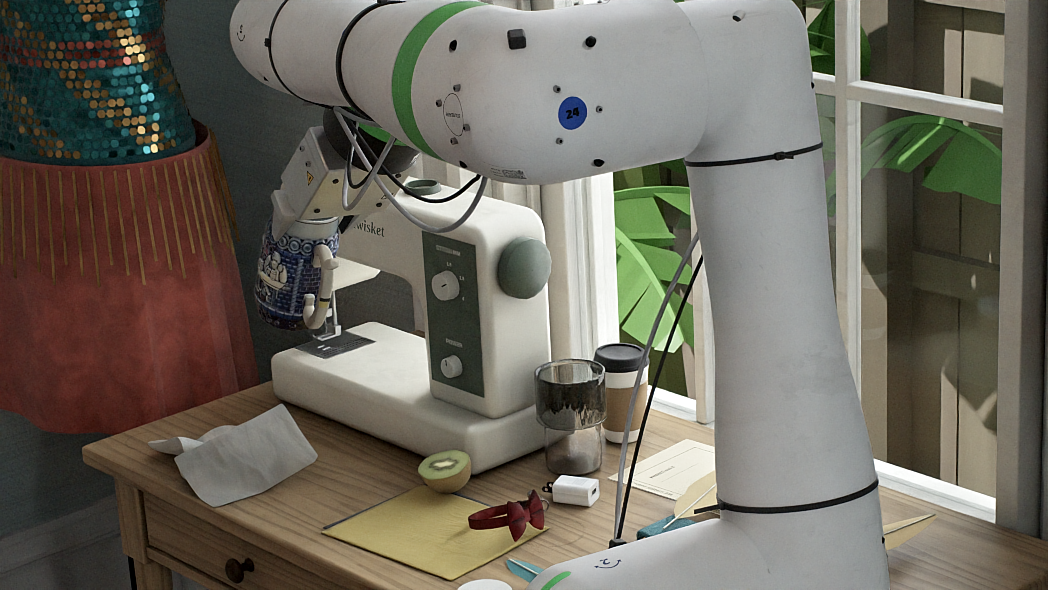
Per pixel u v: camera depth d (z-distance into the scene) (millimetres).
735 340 1689
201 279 2941
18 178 2922
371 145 2083
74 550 3580
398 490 2501
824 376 1683
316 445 2637
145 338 2919
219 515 2474
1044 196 2238
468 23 1612
